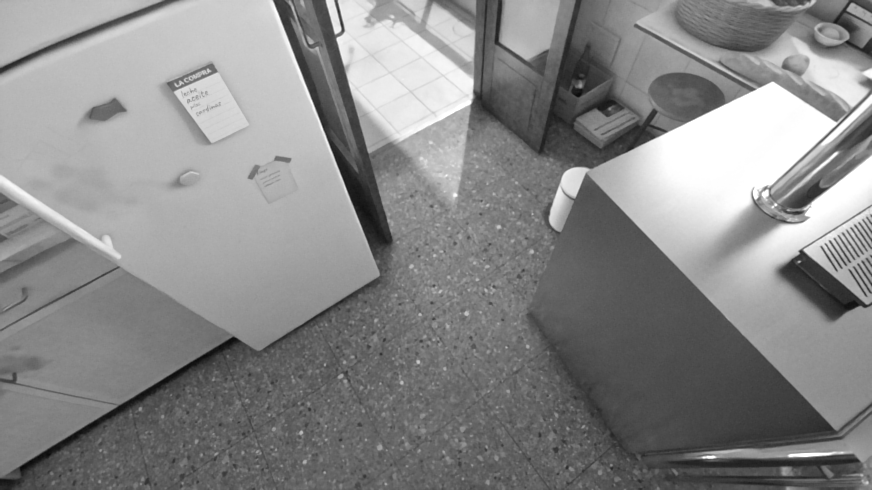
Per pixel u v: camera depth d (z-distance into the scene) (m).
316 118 0.939
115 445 1.455
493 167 2.021
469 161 2.053
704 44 1.246
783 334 0.658
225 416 1.484
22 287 0.897
